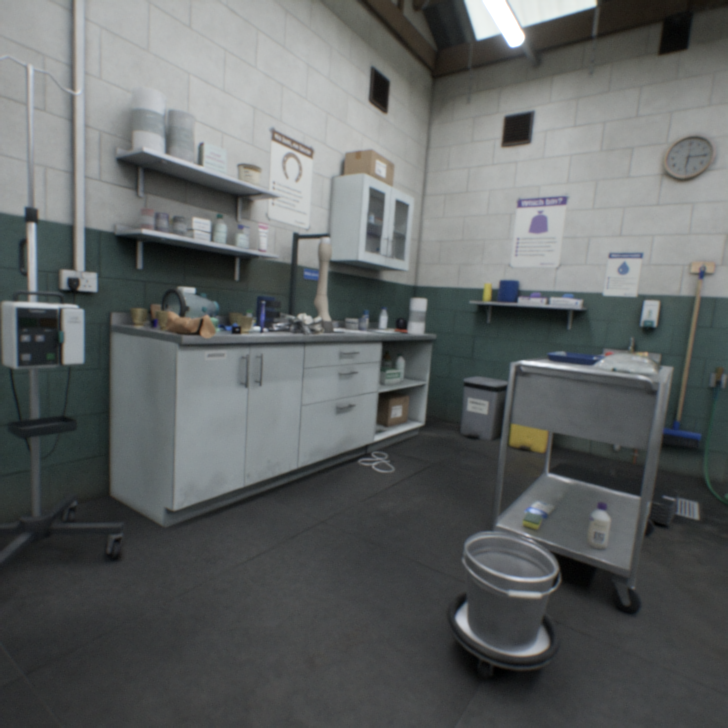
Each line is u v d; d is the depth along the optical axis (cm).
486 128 418.4
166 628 146.1
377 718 119.6
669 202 342.2
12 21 181.1
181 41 237.6
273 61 287.2
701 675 143.4
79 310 161.5
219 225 255.4
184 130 227.2
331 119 336.9
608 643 154.7
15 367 149.9
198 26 244.1
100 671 127.7
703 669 146.0
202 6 244.4
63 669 127.5
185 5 236.8
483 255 427.0
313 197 332.3
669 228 343.2
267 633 147.3
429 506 254.3
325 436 287.2
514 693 131.0
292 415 259.7
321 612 159.4
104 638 139.9
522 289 408.2
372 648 144.2
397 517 237.6
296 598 165.9
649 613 172.9
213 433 216.4
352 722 117.9
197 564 182.3
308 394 268.6
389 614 161.0
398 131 409.4
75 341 161.8
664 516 247.8
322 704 122.6
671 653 152.2
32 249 160.5
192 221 238.3
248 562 186.4
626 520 213.5
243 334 226.5
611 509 225.2
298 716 118.4
